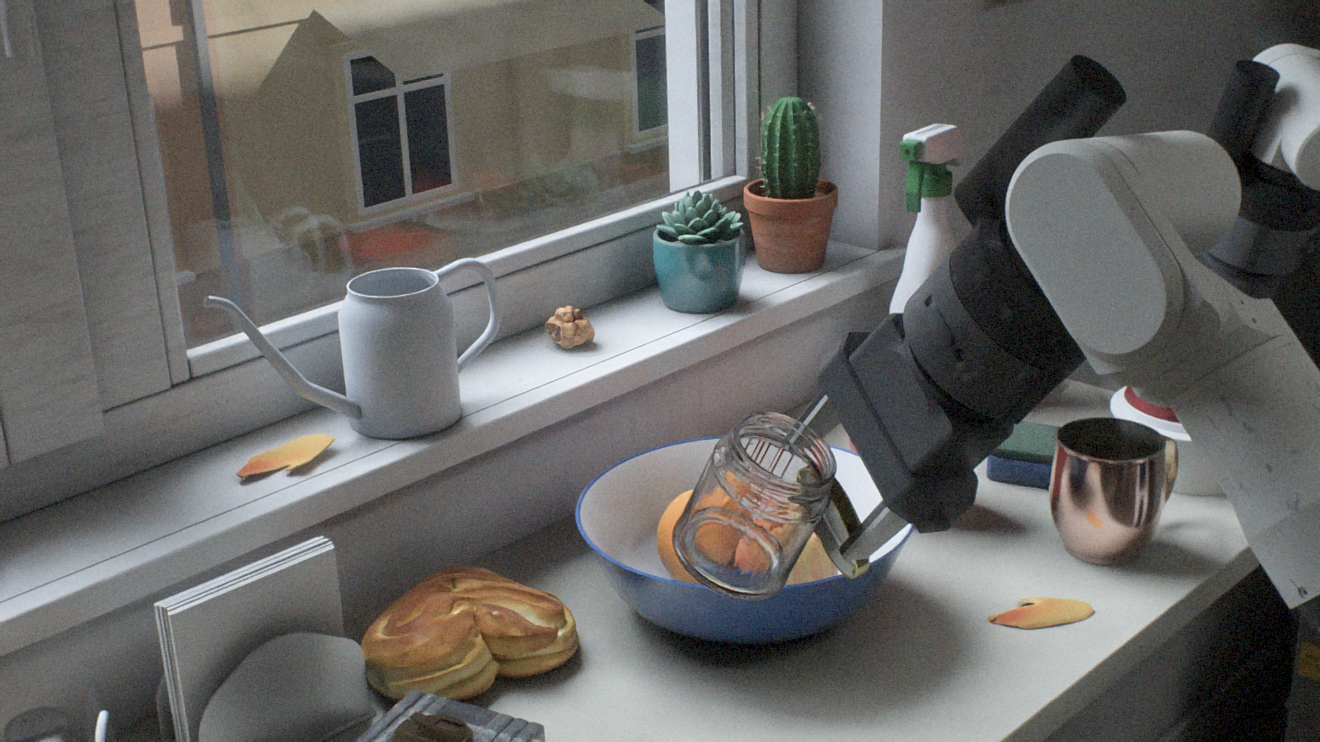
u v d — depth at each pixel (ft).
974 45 5.445
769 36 5.191
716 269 4.748
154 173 3.766
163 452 3.948
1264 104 4.070
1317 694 7.194
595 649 3.895
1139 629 3.901
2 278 3.483
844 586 3.670
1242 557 4.248
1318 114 3.973
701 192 5.156
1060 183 2.508
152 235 3.800
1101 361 2.527
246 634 3.448
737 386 4.962
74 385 3.663
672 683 3.749
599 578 4.213
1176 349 2.443
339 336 4.247
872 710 3.624
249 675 3.409
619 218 4.919
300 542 3.894
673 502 4.086
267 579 3.451
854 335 3.073
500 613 3.757
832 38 5.202
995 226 2.732
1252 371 2.444
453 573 3.979
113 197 3.695
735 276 4.802
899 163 5.296
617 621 4.012
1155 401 2.556
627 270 4.973
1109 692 7.469
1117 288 2.464
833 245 5.387
